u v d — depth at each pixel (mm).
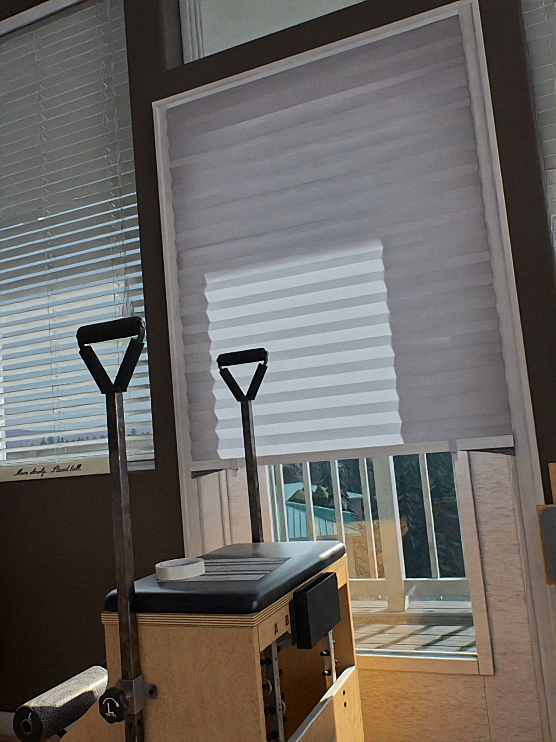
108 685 1251
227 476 2144
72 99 2427
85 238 2368
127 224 2275
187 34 2298
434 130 1785
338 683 1526
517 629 1773
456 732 1816
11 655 2251
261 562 1438
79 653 2142
